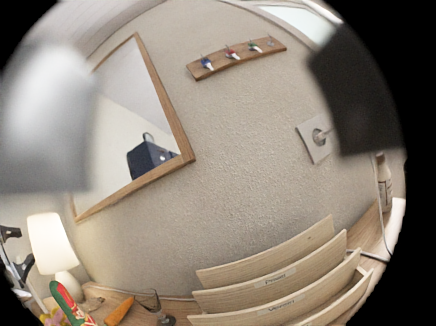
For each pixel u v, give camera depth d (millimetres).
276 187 235
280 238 221
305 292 73
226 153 271
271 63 242
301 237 150
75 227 464
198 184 286
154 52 370
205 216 276
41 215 243
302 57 206
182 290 278
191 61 315
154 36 391
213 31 301
